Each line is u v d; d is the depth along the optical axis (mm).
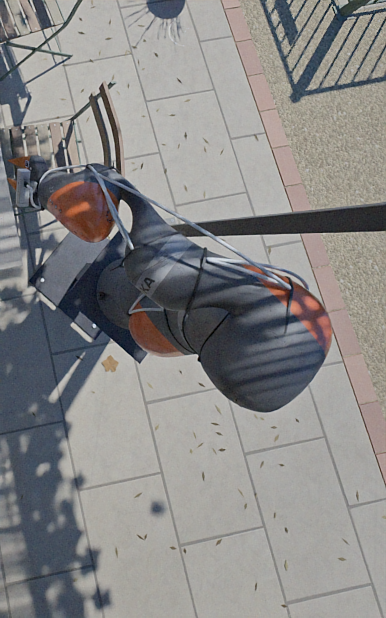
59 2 2516
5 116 2362
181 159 2308
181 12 2502
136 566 1901
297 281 2169
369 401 2049
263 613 1863
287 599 1875
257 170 2294
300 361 632
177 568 1899
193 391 2057
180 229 1967
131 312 1095
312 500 1957
